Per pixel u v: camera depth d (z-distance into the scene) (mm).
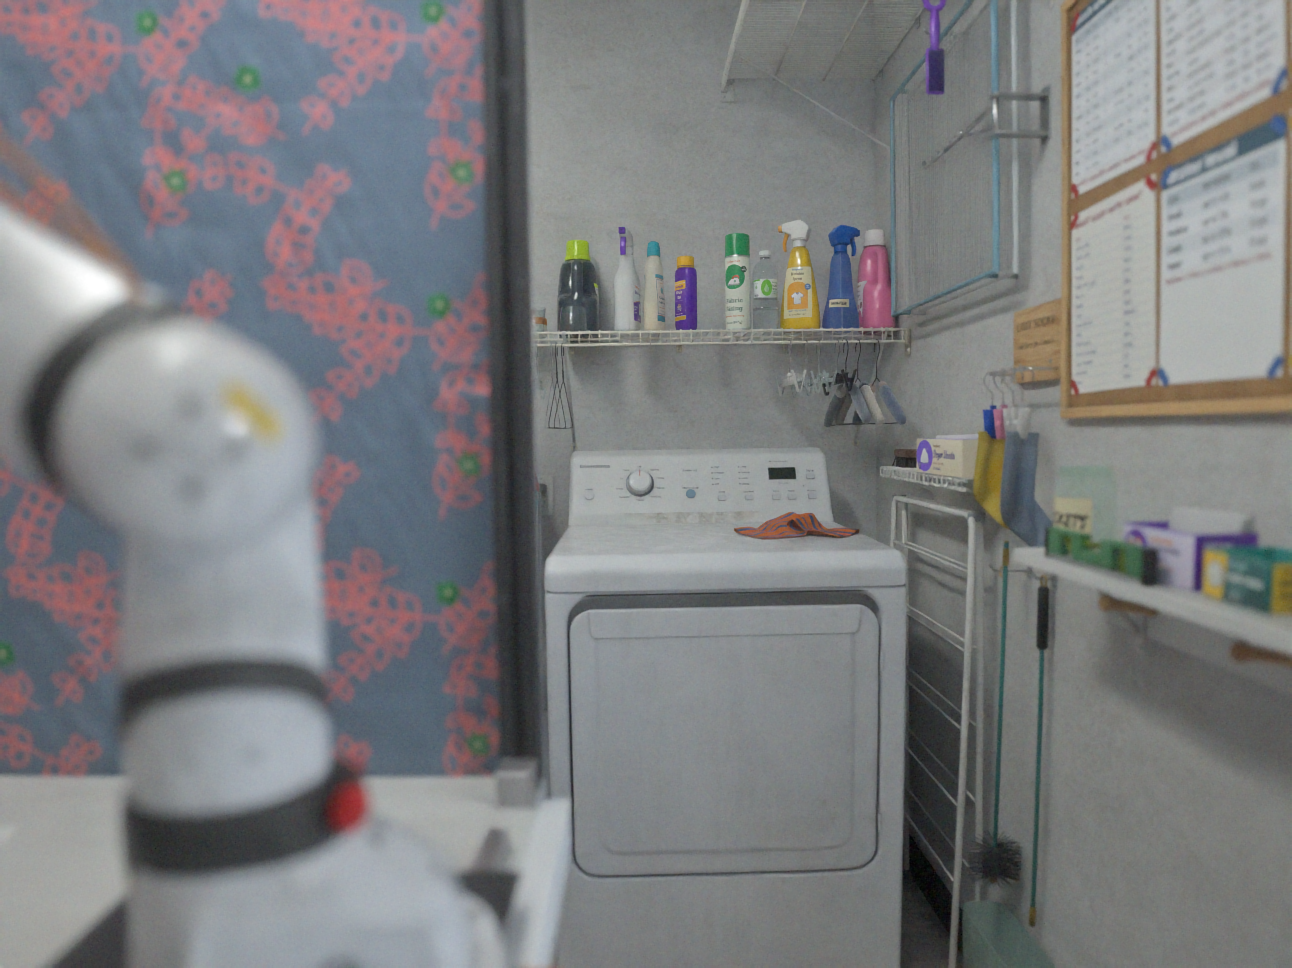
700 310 2392
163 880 436
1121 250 1171
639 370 2401
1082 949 1310
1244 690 953
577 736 1586
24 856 711
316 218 847
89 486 359
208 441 359
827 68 2352
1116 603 1090
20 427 377
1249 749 944
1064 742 1372
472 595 875
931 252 1766
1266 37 878
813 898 1618
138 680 430
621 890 1609
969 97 1628
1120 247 1173
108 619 875
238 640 447
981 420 1691
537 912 636
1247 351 928
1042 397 1434
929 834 2019
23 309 382
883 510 2369
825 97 2358
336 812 466
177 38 834
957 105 1688
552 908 679
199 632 445
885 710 1595
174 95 838
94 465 354
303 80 838
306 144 842
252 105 839
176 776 431
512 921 624
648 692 1578
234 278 851
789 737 1590
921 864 2068
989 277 1504
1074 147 1287
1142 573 907
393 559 872
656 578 1566
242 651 444
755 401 2413
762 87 2353
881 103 2302
